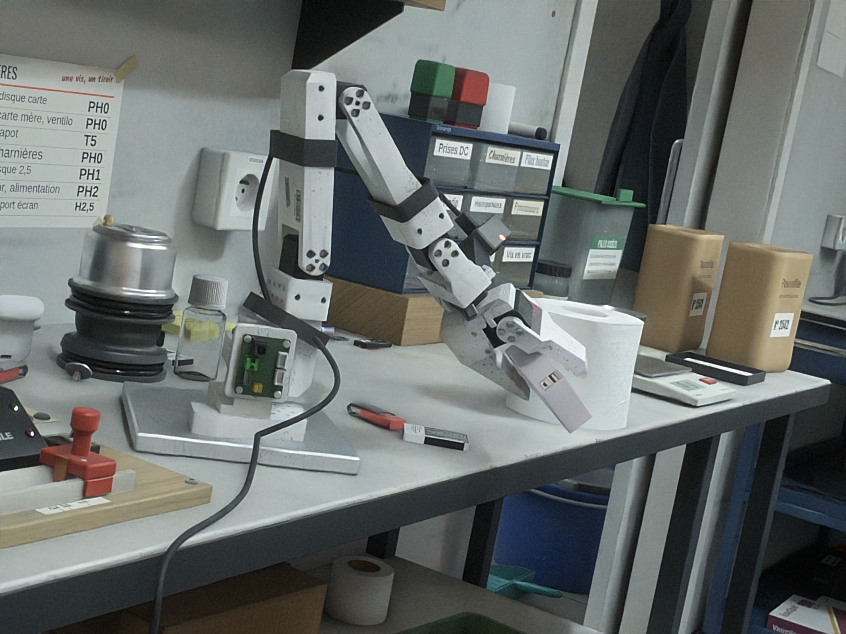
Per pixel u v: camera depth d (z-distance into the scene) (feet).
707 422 5.101
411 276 5.757
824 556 12.364
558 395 3.657
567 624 5.917
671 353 6.355
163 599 4.482
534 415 4.404
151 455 3.227
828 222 11.427
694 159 10.167
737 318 6.200
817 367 10.350
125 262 3.837
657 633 5.668
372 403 4.193
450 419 4.172
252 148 5.152
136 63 4.551
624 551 10.726
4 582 2.339
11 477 2.651
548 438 4.161
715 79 10.097
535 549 12.214
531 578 11.996
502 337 3.722
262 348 3.271
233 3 4.889
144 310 3.871
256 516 2.925
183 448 3.254
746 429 10.560
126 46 4.511
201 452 3.266
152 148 4.715
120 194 4.638
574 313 4.424
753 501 6.458
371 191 3.632
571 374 4.356
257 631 4.648
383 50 5.705
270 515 2.949
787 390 5.912
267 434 3.242
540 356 3.778
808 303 10.798
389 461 3.562
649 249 6.383
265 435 3.242
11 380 3.664
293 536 3.004
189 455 3.261
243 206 5.038
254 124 5.131
